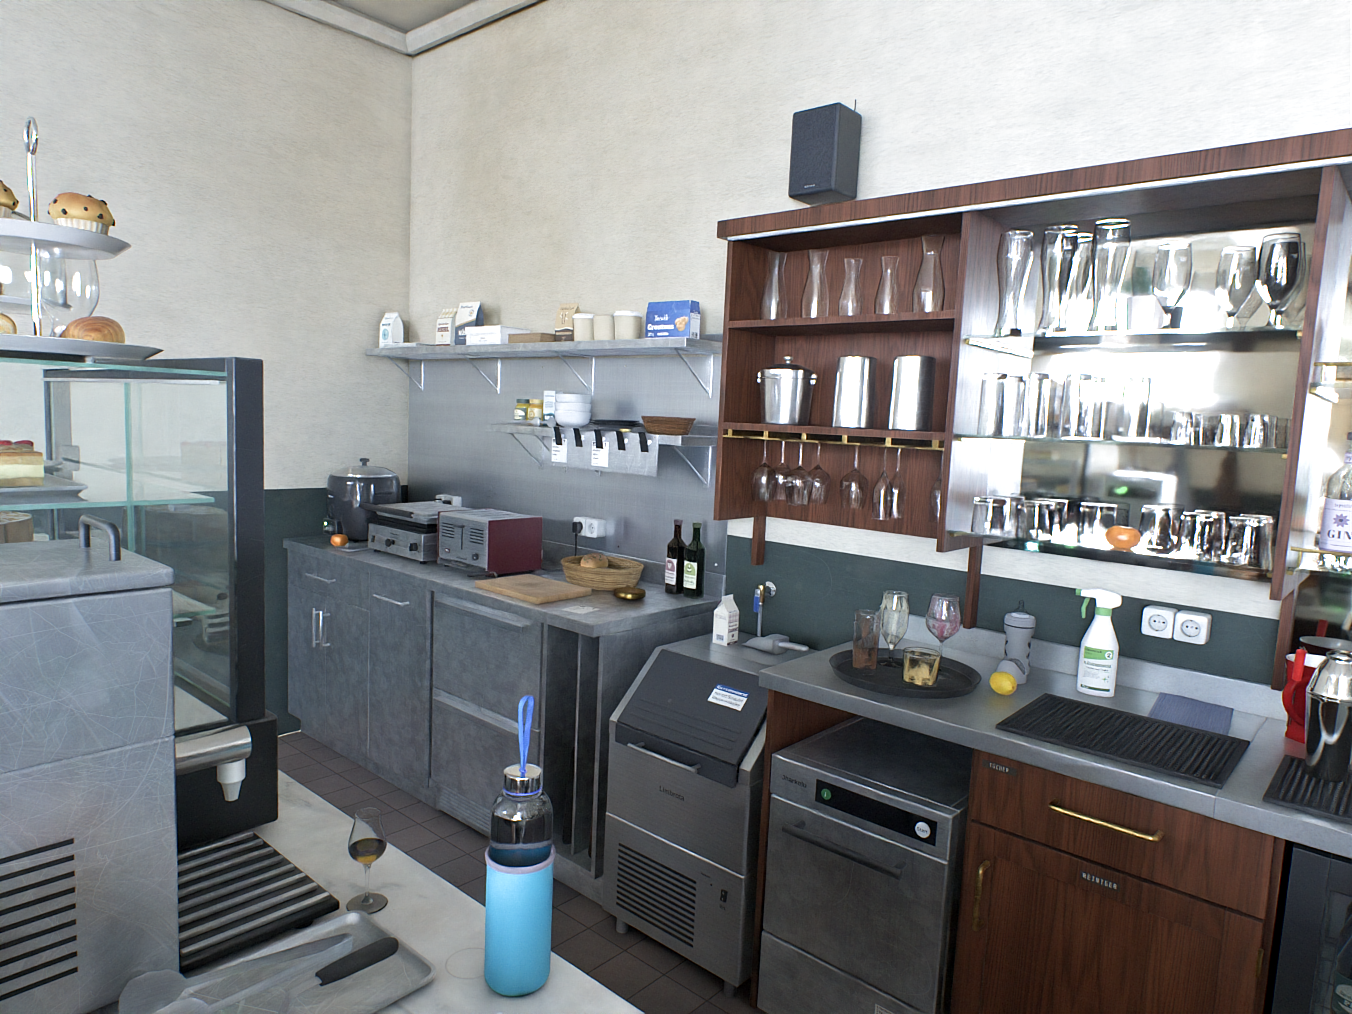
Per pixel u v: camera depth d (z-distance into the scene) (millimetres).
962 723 1815
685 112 2990
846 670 2150
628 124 3170
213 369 1162
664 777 2363
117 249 1159
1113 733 1763
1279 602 1938
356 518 3750
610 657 2591
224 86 3470
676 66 3006
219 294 3540
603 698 2588
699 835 2289
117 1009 862
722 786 2228
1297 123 1871
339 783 3465
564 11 3362
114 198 3232
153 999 853
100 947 838
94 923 832
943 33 2376
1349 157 1596
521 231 3601
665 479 3136
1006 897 1774
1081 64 2149
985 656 2364
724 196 2898
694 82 2957
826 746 2195
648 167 3116
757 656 2559
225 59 3463
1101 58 2119
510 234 3649
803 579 2770
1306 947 1435
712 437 2864
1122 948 1631
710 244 2948
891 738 2272
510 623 2796
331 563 3595
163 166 3340
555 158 3440
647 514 3205
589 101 3297
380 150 3989
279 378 3757
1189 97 2001
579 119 3338
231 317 3583
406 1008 882
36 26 3006
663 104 3054
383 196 4023
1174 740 1742
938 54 2388
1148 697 2057
